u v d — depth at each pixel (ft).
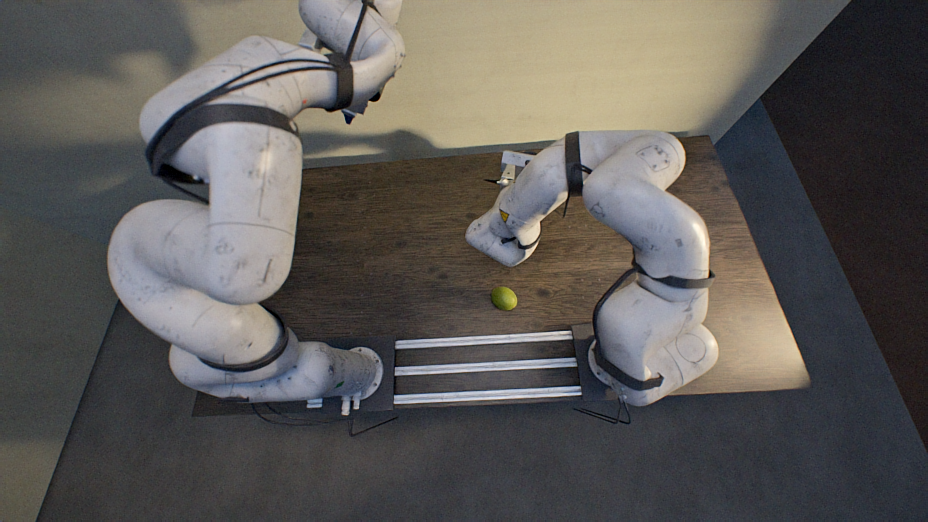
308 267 3.079
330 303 2.930
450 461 4.755
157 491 4.870
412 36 2.459
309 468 4.849
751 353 2.527
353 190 3.373
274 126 0.910
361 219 3.235
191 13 2.262
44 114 3.064
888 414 4.568
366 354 2.621
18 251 4.790
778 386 2.429
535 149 3.402
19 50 2.467
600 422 4.804
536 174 1.543
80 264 5.552
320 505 4.662
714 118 3.302
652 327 1.347
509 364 2.567
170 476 4.936
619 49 2.586
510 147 3.672
